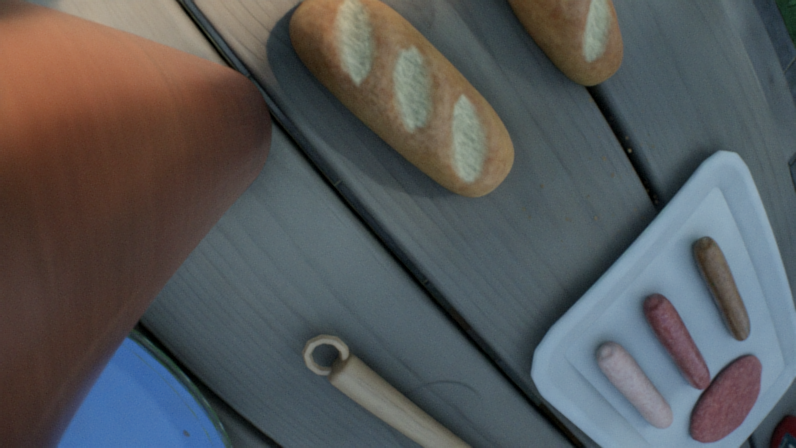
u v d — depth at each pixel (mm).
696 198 281
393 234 252
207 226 115
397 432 285
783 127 685
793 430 397
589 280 289
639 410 309
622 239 287
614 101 263
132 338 204
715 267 283
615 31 215
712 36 269
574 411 297
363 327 261
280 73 218
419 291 266
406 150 216
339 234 245
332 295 252
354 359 250
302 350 256
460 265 265
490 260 269
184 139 81
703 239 284
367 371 253
